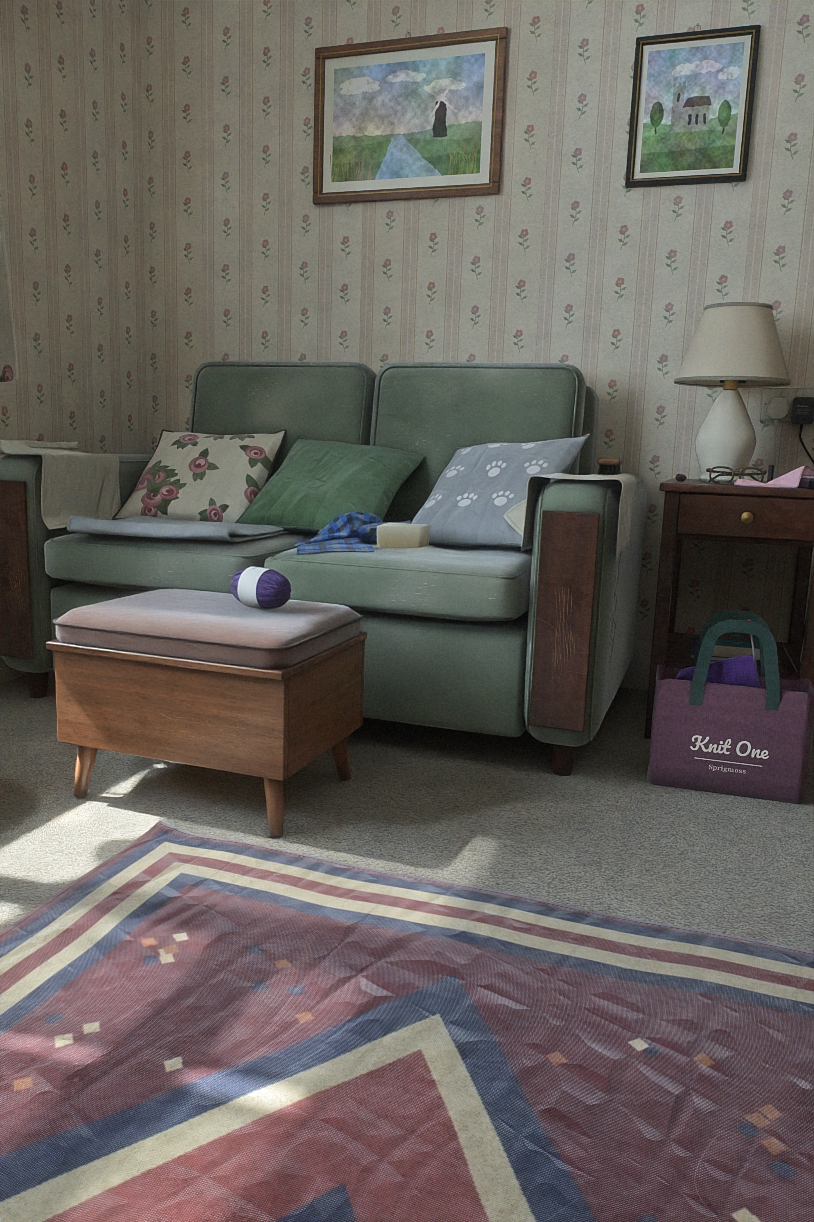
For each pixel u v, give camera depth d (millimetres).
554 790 1802
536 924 1272
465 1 2458
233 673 1481
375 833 1574
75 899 1295
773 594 2445
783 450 2380
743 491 1979
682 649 2276
